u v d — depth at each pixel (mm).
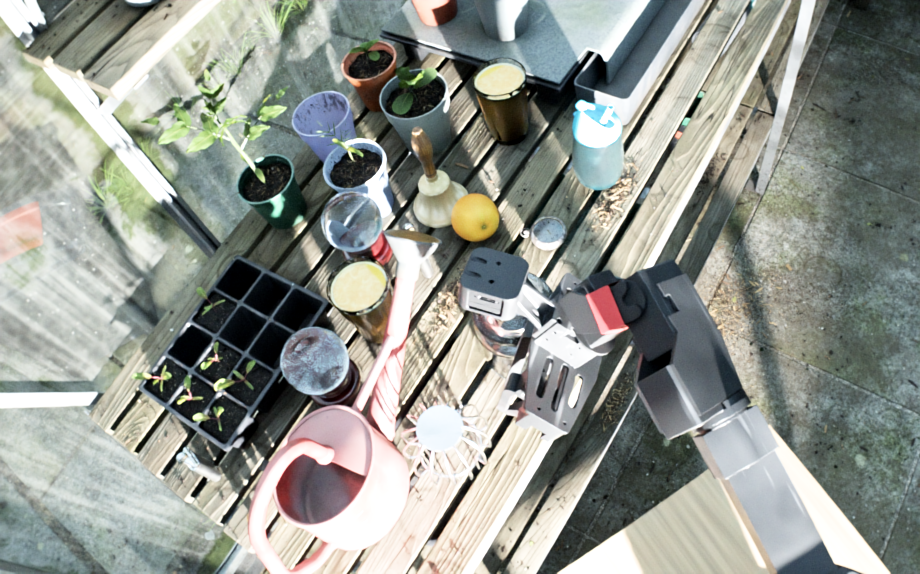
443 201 957
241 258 949
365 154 962
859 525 1378
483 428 767
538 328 541
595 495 1526
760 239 1768
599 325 502
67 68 619
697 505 897
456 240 964
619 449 1568
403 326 769
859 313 1617
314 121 1057
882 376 1529
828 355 1581
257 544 602
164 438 889
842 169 1829
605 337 521
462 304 535
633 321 485
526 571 1195
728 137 1585
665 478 1516
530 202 974
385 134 1105
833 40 2072
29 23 669
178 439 885
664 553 874
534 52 1021
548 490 1550
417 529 776
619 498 1513
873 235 1712
